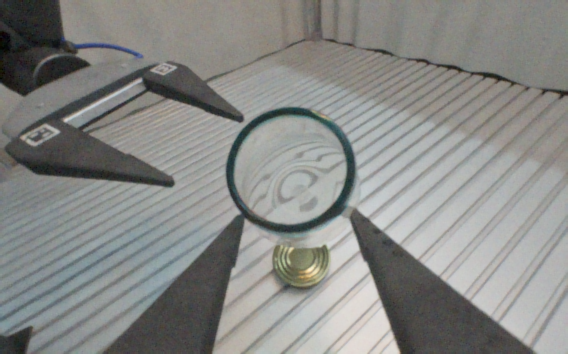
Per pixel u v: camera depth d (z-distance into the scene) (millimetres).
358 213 160
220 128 741
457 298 99
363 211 461
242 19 965
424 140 567
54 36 239
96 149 169
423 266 115
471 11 680
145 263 466
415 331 89
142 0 759
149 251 474
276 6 1009
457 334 86
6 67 224
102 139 807
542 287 334
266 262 421
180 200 563
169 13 825
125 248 488
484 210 425
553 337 297
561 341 294
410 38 826
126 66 237
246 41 1016
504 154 502
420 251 393
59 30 244
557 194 425
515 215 410
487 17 649
